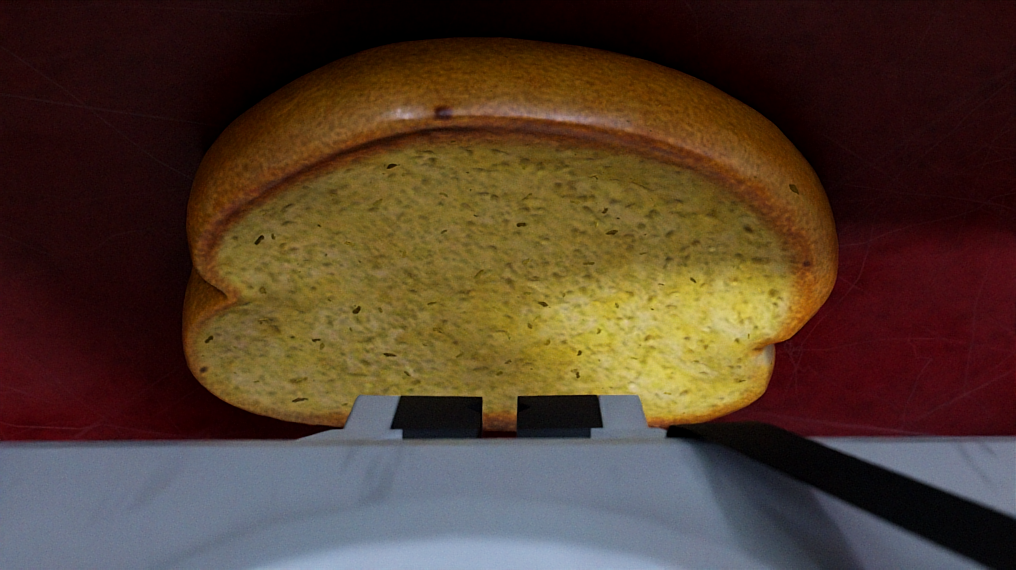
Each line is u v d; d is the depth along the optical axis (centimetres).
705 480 11.6
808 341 31.6
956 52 26.1
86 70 24.5
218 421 31.5
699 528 10.6
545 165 24.5
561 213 25.5
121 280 28.1
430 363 28.0
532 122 23.6
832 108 26.8
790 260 26.6
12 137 25.3
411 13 24.3
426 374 28.2
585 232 25.8
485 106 23.5
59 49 24.1
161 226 27.2
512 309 27.1
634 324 27.8
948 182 28.5
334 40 24.5
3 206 26.5
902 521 8.5
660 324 27.8
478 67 23.8
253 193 24.1
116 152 25.8
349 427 15.8
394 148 23.8
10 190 26.2
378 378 28.2
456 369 28.2
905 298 30.9
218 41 24.3
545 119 23.6
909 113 27.1
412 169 24.3
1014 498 11.4
